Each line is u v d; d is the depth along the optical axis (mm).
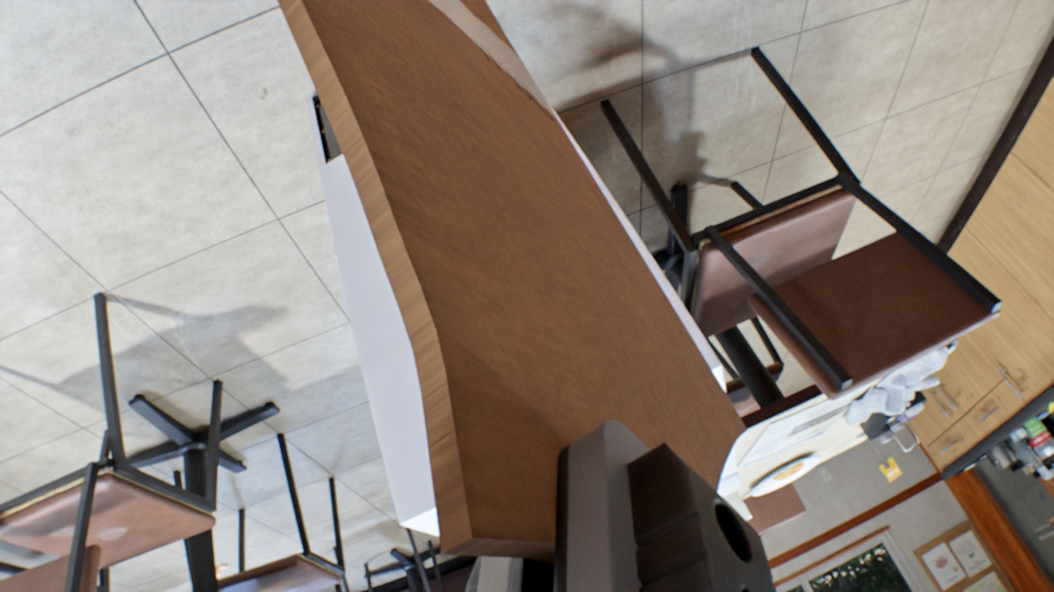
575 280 114
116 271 1285
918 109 1837
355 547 3217
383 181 74
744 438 1257
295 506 1933
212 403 1644
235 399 1810
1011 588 3553
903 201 2289
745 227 1228
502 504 55
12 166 1004
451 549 51
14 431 1561
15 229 1103
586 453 64
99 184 1109
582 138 1469
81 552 986
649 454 62
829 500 4194
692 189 1770
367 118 80
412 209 75
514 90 235
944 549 3814
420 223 75
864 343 969
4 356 1340
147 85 1001
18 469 1701
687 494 54
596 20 1220
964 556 3755
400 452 672
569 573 53
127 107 1016
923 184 2240
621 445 66
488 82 187
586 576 51
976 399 2728
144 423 1746
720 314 1428
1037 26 1696
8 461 1654
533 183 138
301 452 2200
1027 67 1859
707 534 51
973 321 938
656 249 1949
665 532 54
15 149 982
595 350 98
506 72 250
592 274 132
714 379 232
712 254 1209
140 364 1543
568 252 124
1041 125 1897
